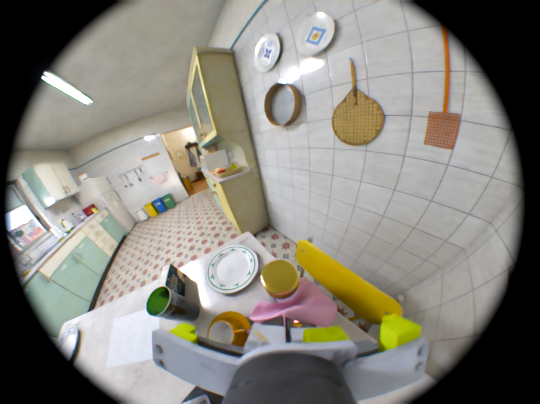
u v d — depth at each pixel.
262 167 1.088
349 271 0.237
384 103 0.239
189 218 2.122
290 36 0.276
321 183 0.653
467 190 0.121
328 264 0.291
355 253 0.637
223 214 2.048
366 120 0.315
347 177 0.507
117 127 1.472
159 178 2.468
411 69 0.113
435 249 0.240
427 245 0.270
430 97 0.121
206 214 2.149
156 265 1.163
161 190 2.654
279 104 0.583
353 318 0.267
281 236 1.382
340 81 0.301
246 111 0.854
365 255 0.575
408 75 0.131
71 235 0.603
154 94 1.217
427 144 0.191
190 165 4.556
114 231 1.504
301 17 0.180
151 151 2.186
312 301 0.217
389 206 0.386
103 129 1.222
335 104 0.375
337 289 0.283
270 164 0.967
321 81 0.352
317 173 0.644
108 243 1.236
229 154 1.461
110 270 1.023
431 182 0.221
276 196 1.130
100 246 1.039
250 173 1.128
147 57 0.504
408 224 0.332
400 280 0.400
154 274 1.039
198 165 4.763
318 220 0.810
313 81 0.375
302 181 0.771
